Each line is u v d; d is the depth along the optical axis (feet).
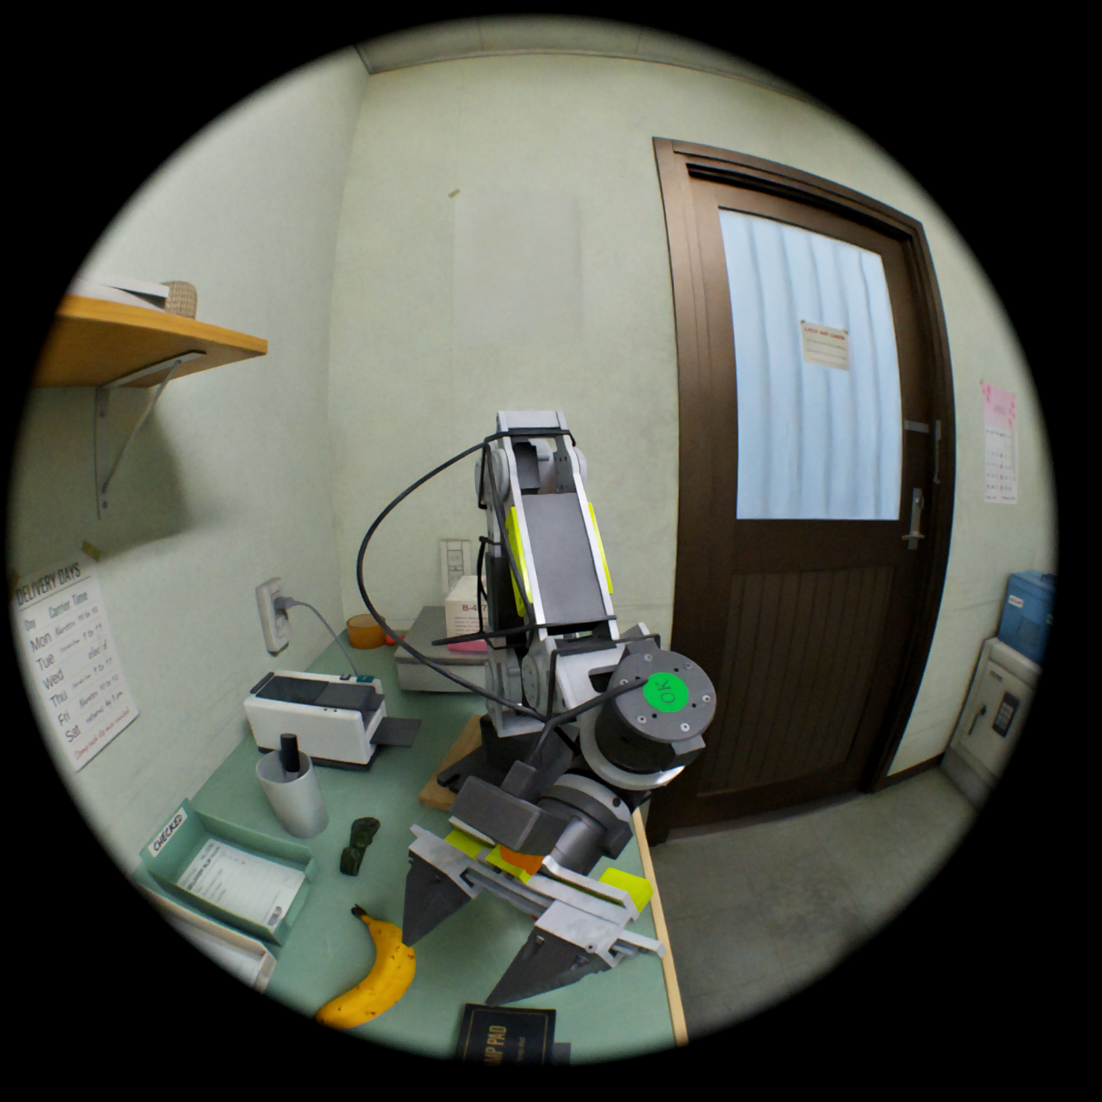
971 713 3.638
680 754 0.725
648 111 2.832
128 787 1.140
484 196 3.096
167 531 1.673
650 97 2.783
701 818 4.432
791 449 3.689
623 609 3.749
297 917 1.052
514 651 1.786
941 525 3.532
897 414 3.567
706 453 3.485
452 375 3.415
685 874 3.773
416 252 3.207
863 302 3.353
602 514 3.603
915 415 3.502
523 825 0.616
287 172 2.118
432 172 3.038
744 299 3.437
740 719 4.205
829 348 3.481
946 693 3.947
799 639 4.028
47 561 0.919
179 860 1.087
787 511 3.799
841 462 3.693
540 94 2.819
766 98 2.656
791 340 3.491
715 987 2.255
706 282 3.372
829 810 4.186
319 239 2.860
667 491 3.557
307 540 3.180
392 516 3.636
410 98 2.819
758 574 3.906
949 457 3.352
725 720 4.207
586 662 1.050
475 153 2.995
